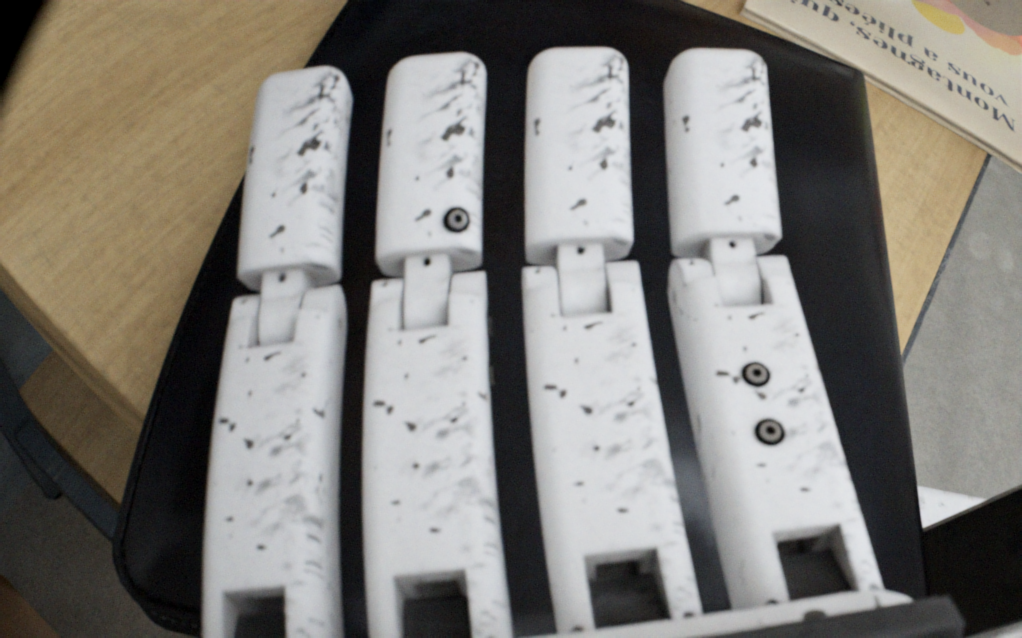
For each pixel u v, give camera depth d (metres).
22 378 0.597
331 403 0.083
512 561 0.212
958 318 1.910
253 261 0.079
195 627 0.165
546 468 0.084
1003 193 2.293
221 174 0.226
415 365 0.084
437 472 0.079
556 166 0.096
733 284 0.106
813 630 0.069
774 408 0.096
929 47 0.527
